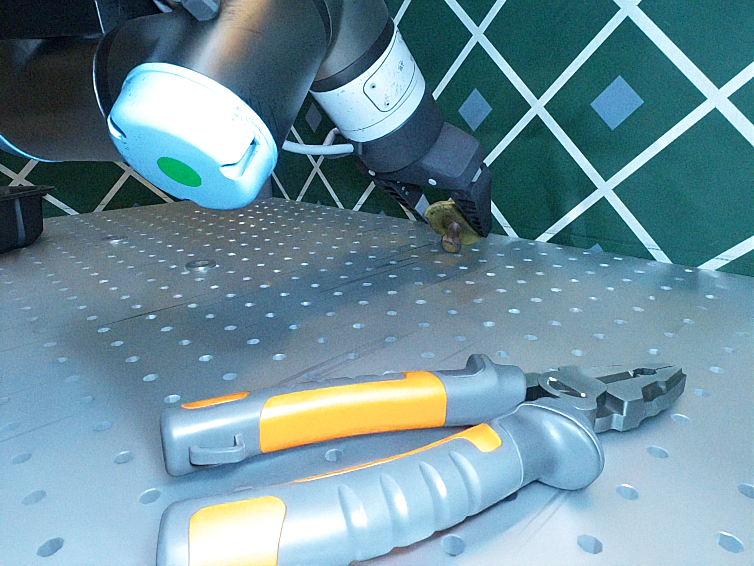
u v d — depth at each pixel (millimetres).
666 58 331
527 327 254
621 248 384
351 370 213
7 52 211
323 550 98
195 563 91
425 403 156
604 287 311
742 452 155
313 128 639
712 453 155
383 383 156
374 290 316
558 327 253
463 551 122
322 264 379
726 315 263
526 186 432
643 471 148
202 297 311
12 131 233
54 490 146
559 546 123
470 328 254
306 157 666
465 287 318
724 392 189
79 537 129
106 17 195
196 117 164
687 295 294
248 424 137
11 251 445
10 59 212
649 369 185
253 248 435
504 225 458
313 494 105
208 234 497
